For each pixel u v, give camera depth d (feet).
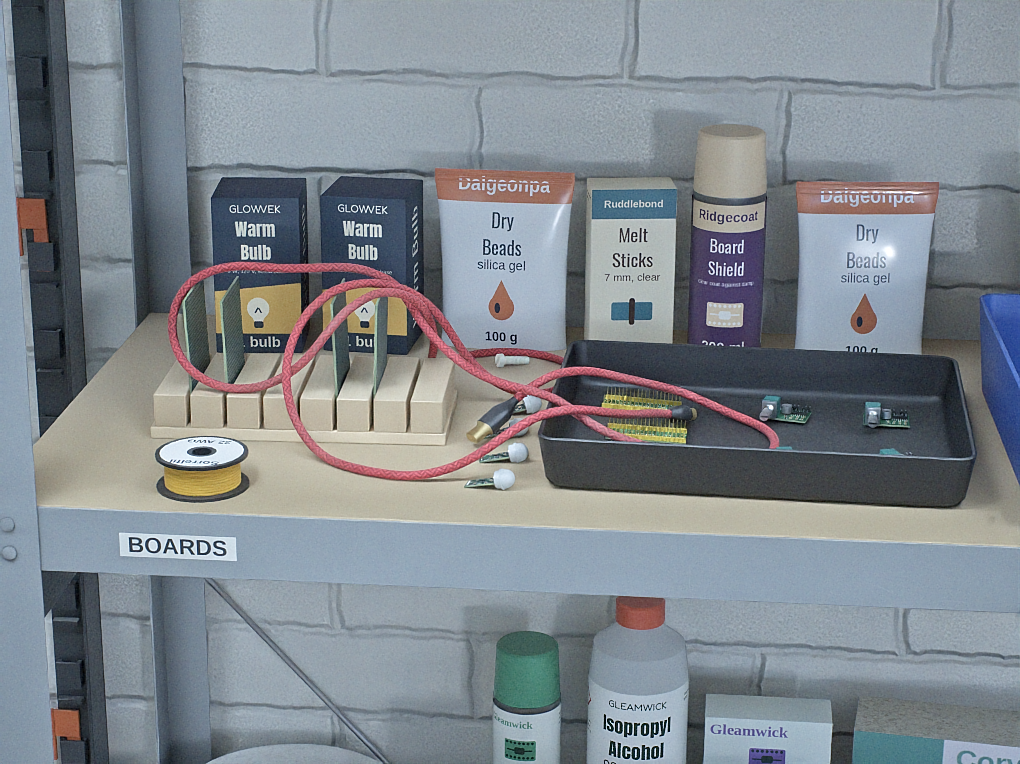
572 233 5.382
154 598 5.633
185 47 5.326
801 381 4.840
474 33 5.248
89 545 4.254
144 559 4.253
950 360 4.778
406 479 4.367
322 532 4.199
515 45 5.248
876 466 4.213
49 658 5.892
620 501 4.275
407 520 4.179
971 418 4.750
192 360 4.617
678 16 5.190
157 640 5.681
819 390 4.838
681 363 4.867
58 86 5.223
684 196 5.326
